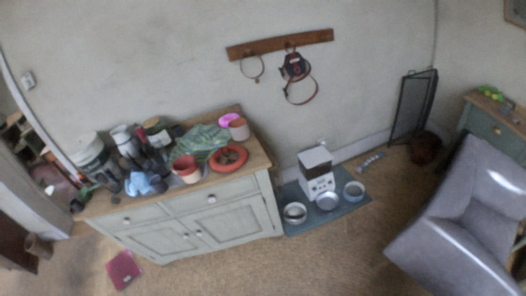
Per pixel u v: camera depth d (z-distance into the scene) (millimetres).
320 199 1390
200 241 1019
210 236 1007
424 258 480
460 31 845
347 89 1218
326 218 1265
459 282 313
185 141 895
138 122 973
